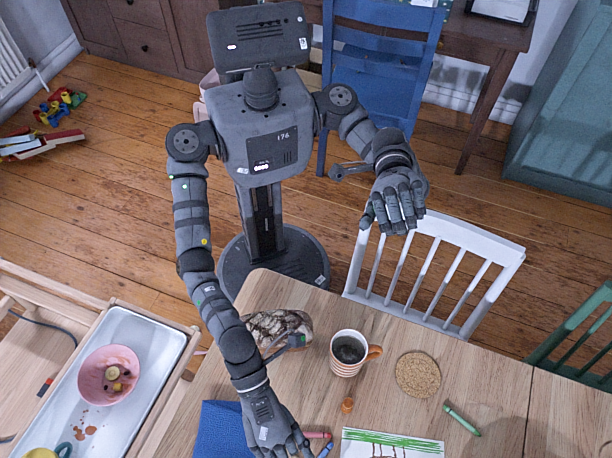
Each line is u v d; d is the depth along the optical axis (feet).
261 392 2.539
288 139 3.427
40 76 8.322
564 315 6.218
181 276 3.132
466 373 3.321
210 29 2.610
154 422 3.125
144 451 4.348
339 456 3.014
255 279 3.726
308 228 6.963
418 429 3.109
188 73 8.456
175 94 8.607
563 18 6.562
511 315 6.209
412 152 2.805
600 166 6.591
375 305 4.657
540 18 6.677
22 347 4.017
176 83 8.779
